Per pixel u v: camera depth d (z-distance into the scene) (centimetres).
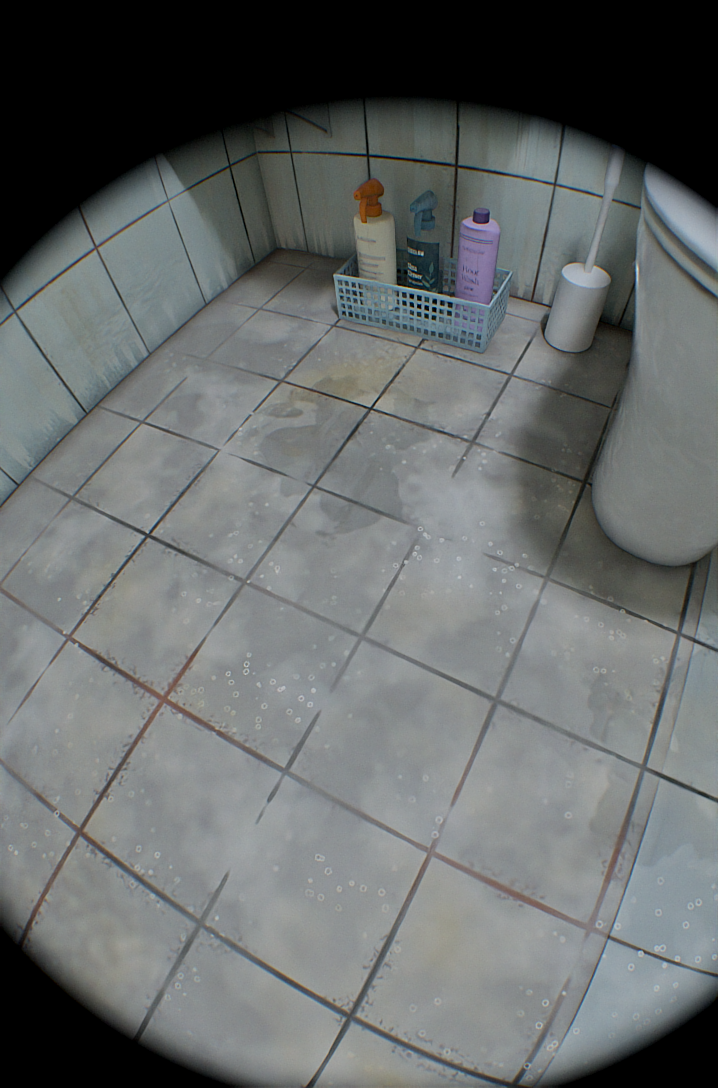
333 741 55.9
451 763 54.3
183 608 64.5
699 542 56.3
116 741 56.5
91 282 71.1
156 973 44.7
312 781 53.9
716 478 43.4
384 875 49.3
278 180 91.3
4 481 73.3
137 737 56.4
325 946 46.2
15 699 59.2
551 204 74.4
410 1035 41.9
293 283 100.5
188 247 85.7
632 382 48.4
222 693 58.9
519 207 77.5
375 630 62.0
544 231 79.5
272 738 56.3
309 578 65.9
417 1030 42.2
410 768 54.2
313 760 55.0
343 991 44.1
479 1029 41.9
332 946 46.2
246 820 52.2
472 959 45.2
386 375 84.2
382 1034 41.8
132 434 80.6
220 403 82.8
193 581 66.4
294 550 68.1
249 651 61.4
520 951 45.3
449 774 53.7
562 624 61.4
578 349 84.8
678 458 44.8
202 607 64.5
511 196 76.2
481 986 43.9
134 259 76.4
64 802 53.2
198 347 91.1
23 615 65.0
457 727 56.1
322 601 64.2
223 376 86.3
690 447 41.6
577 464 73.4
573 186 69.6
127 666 61.0
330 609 63.6
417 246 76.8
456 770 53.9
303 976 44.9
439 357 86.1
